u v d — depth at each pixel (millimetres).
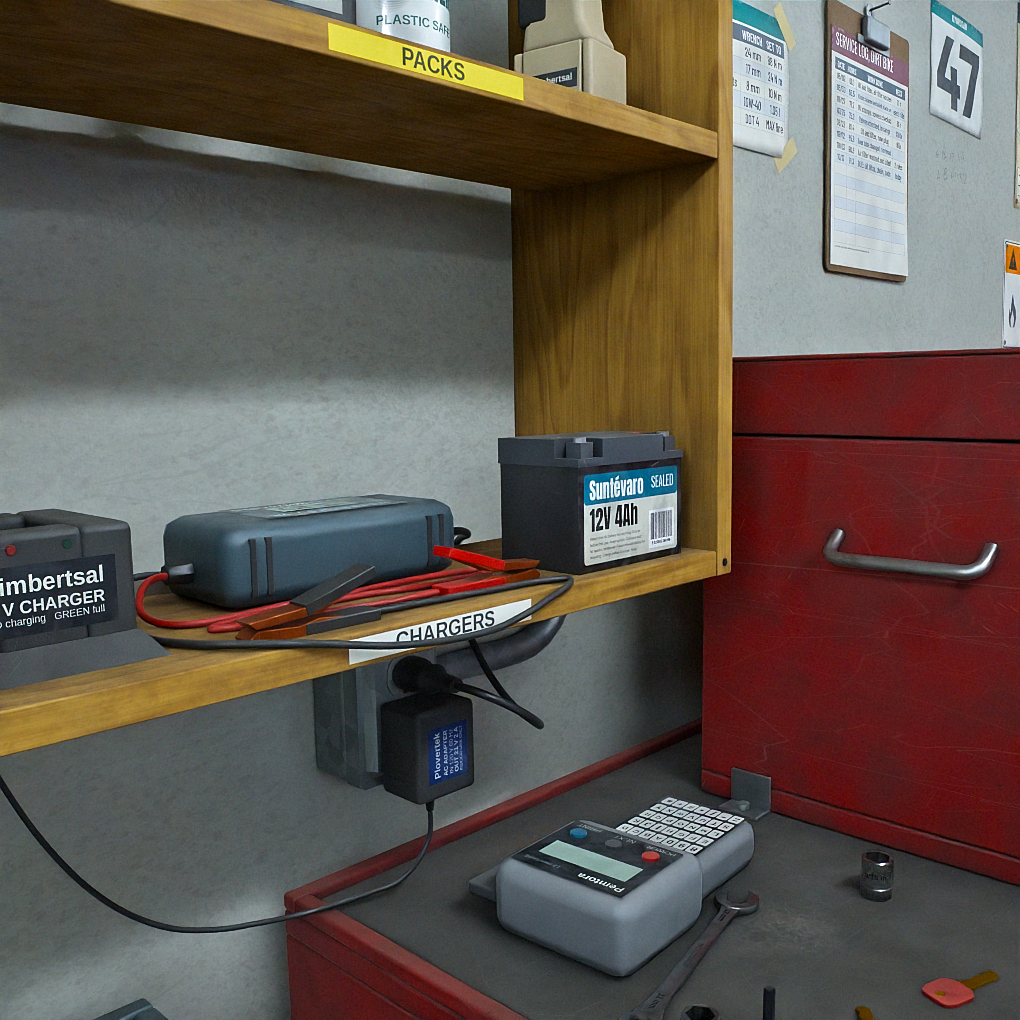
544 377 823
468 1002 555
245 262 661
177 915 659
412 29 607
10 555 418
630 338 758
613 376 773
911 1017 540
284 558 560
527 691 887
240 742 685
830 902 667
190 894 665
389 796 783
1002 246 1636
